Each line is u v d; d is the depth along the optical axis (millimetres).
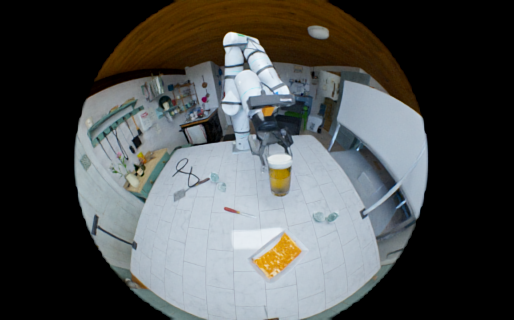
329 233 305
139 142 713
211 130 1765
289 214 421
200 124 1650
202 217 438
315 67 1951
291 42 764
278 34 587
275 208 454
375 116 422
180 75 1347
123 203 420
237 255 302
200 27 297
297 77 2512
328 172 568
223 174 652
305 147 791
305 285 154
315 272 189
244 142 781
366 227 233
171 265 214
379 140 438
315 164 637
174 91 1300
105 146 255
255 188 553
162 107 1072
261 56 298
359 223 272
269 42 859
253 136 286
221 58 1472
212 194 542
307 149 768
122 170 478
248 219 426
